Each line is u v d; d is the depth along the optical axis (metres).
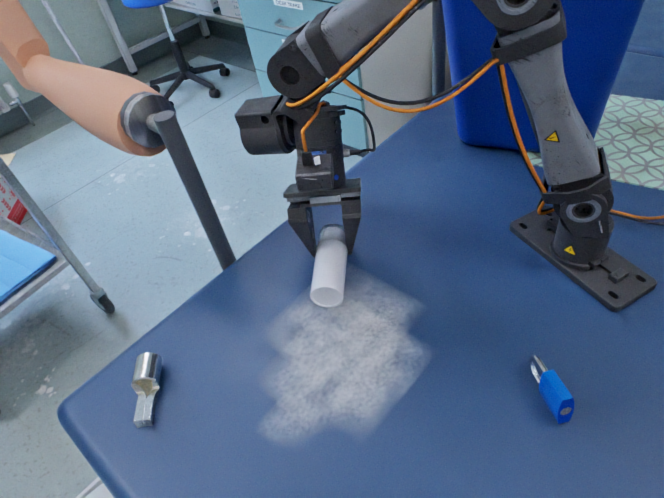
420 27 1.857
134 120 0.624
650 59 1.006
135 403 0.599
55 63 0.770
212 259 1.758
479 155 0.856
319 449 0.526
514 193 0.773
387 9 0.471
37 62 0.804
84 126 0.706
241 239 1.813
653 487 0.457
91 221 2.024
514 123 0.516
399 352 0.598
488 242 0.706
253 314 0.672
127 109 0.620
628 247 0.664
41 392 1.450
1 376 1.515
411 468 0.499
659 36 1.070
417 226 0.751
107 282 1.749
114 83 0.654
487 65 0.480
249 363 0.617
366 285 0.681
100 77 0.673
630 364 0.545
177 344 0.654
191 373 0.618
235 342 0.643
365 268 0.704
